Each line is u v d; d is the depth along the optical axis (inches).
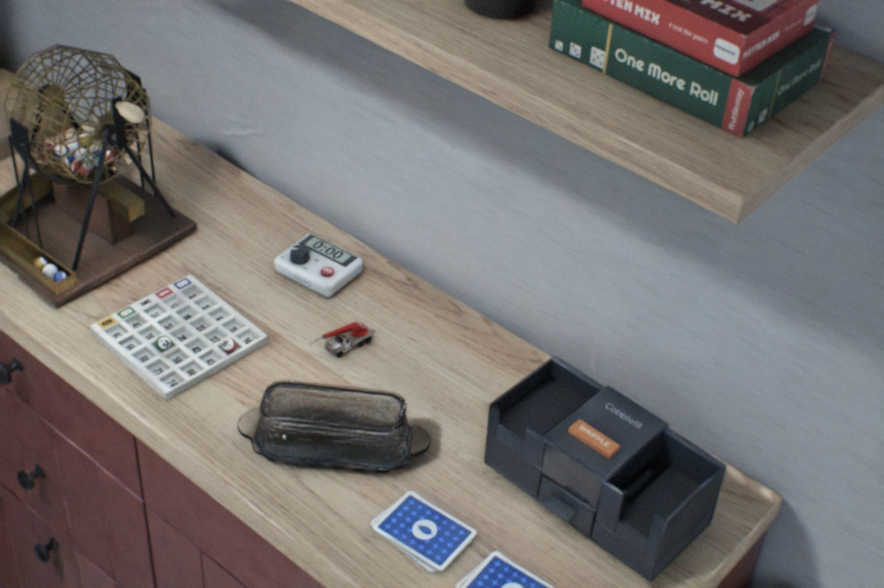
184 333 60.27
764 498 54.79
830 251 48.42
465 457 55.58
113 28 74.24
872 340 49.01
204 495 57.29
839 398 51.35
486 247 61.35
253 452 55.09
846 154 46.07
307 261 63.48
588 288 58.00
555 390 55.05
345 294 63.34
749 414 54.98
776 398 53.56
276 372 58.89
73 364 58.53
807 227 48.62
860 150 45.62
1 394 68.33
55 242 64.16
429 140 60.55
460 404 58.01
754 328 52.61
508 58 42.20
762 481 56.29
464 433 56.66
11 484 73.88
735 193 37.11
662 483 52.22
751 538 53.79
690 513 50.49
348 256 64.02
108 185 63.09
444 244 63.32
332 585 51.28
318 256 63.96
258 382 58.33
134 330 59.79
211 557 60.07
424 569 50.90
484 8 43.99
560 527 52.94
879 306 48.09
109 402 57.54
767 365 53.06
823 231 48.22
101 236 64.57
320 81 63.93
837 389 51.21
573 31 41.82
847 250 47.90
